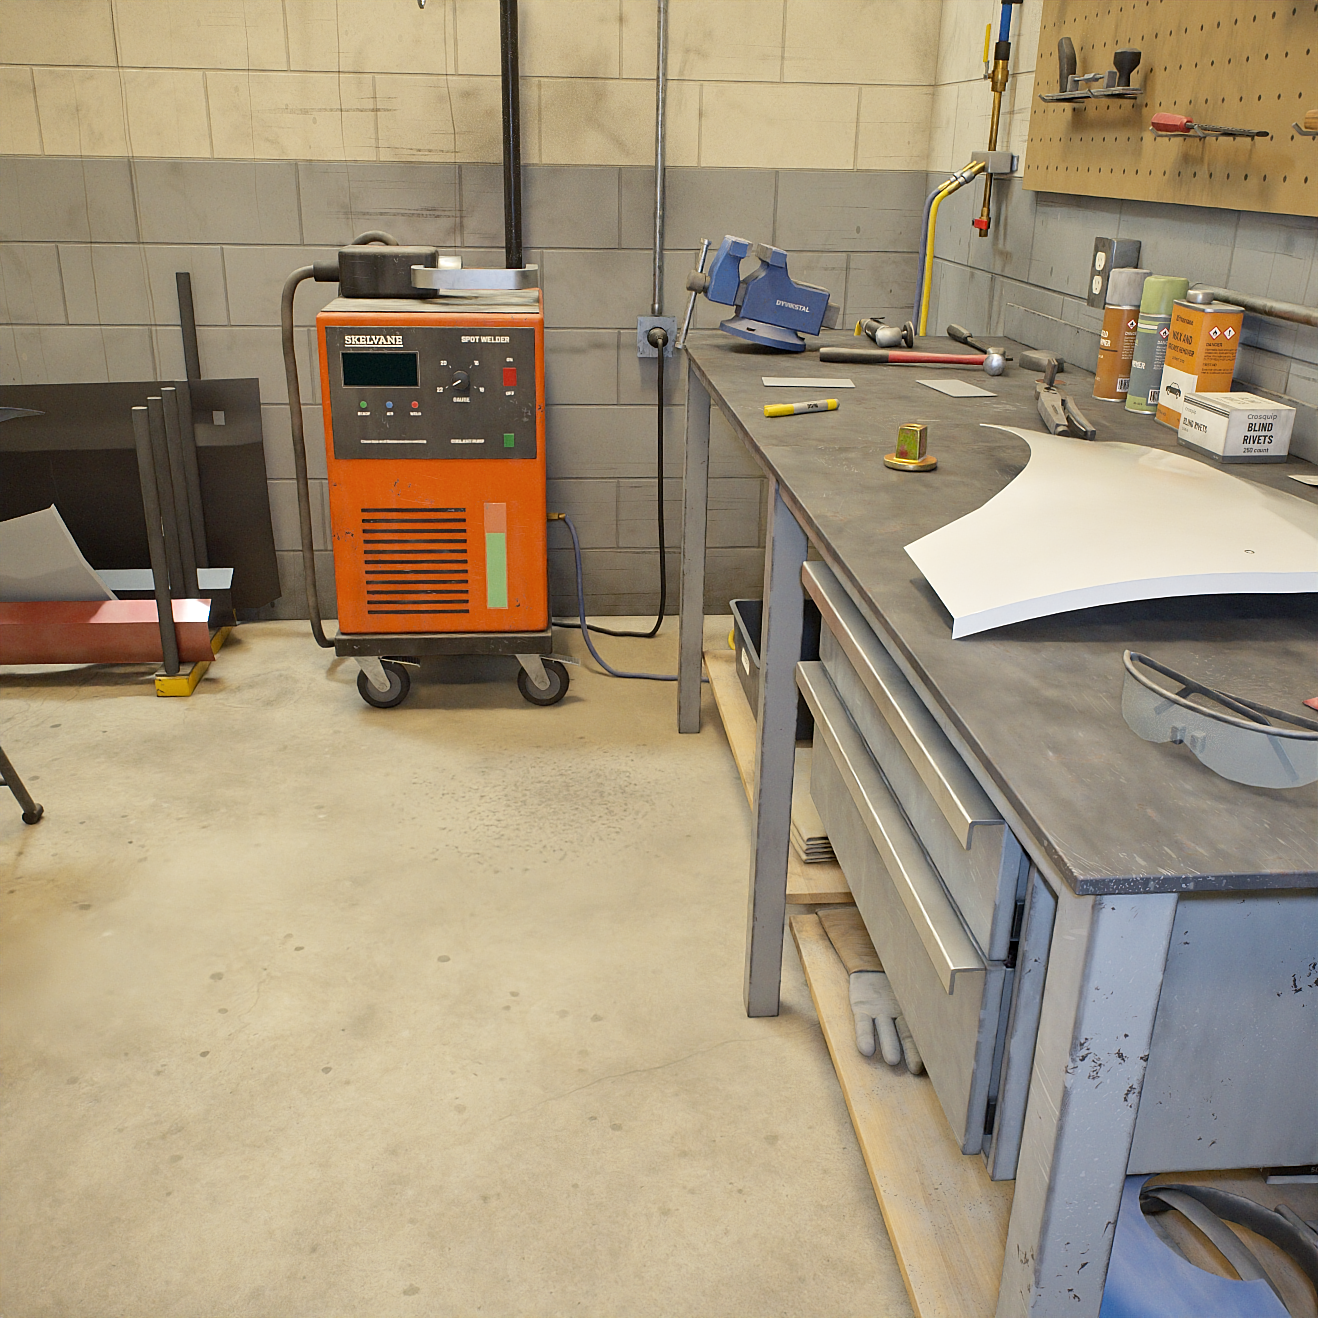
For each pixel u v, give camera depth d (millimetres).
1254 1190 1462
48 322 3345
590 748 2943
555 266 3401
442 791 2735
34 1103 1833
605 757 2901
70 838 2525
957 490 1526
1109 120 2246
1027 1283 854
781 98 3299
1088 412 2001
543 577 2989
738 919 2302
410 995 2080
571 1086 1886
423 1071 1910
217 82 3177
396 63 3195
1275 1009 972
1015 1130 994
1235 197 1845
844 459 1668
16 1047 1944
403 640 3003
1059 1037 795
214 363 3417
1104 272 2214
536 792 2739
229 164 3246
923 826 1109
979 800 938
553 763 2868
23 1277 1553
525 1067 1923
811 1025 2027
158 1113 1818
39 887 2359
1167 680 985
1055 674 992
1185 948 945
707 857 2500
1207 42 1916
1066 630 1084
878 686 1149
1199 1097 997
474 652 3029
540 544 2958
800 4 3224
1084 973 758
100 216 3264
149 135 3207
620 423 3566
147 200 3260
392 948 2200
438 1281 1559
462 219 3340
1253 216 1847
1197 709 831
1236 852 743
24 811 2559
